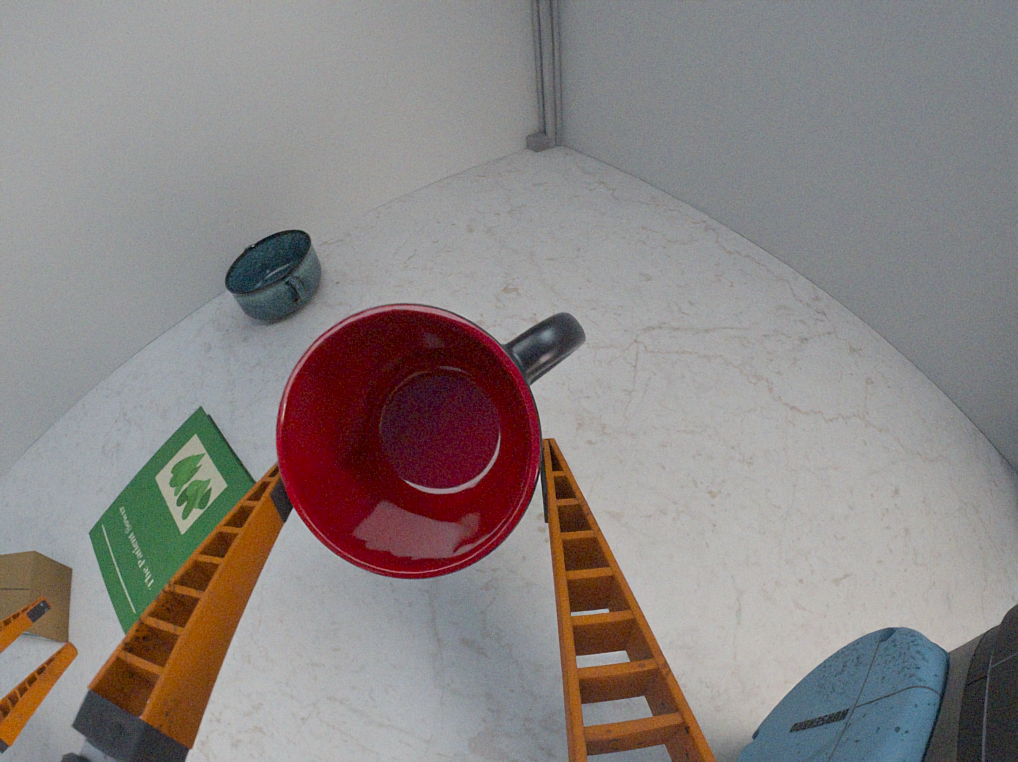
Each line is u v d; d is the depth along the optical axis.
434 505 0.188
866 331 0.390
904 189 0.276
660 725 0.054
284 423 0.123
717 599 0.255
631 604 0.079
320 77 0.414
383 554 0.128
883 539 0.254
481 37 0.495
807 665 0.211
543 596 0.272
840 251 0.385
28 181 0.228
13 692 0.088
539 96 0.620
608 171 0.620
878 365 0.360
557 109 0.633
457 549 0.130
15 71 0.139
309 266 0.448
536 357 0.132
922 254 0.292
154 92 0.290
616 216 0.536
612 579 0.088
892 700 0.060
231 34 0.305
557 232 0.520
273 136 0.430
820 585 0.245
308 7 0.337
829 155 0.333
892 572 0.235
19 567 0.207
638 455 0.331
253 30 0.319
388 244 0.535
